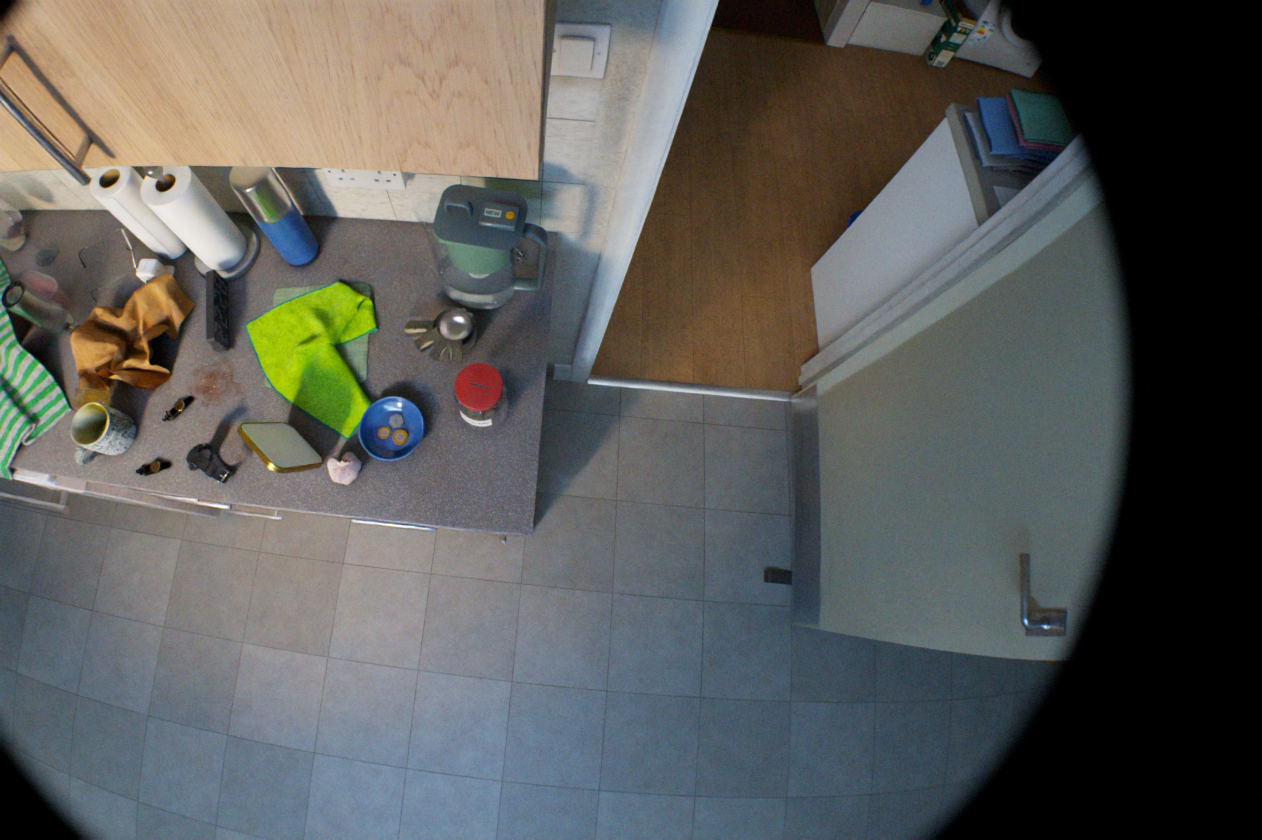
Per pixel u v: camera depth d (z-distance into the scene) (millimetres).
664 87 742
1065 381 794
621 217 1039
